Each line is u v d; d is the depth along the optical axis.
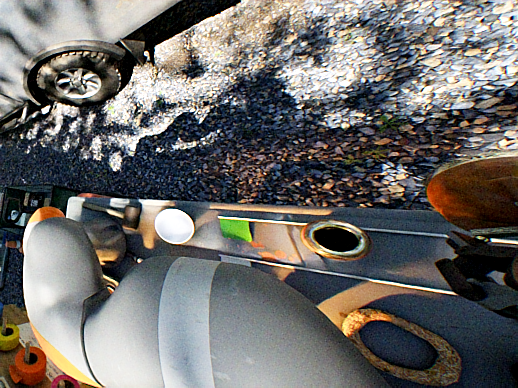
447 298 0.372
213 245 0.646
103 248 0.819
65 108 2.673
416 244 0.404
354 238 0.434
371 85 0.898
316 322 0.130
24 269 0.320
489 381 0.335
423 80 0.809
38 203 2.169
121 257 0.861
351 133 0.913
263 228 0.570
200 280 0.163
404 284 0.402
